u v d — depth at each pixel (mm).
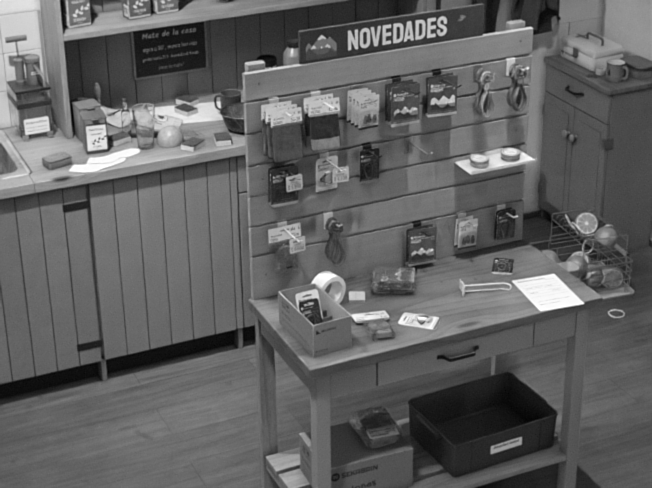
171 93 5689
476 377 5436
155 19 5336
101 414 5235
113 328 5353
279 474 4474
